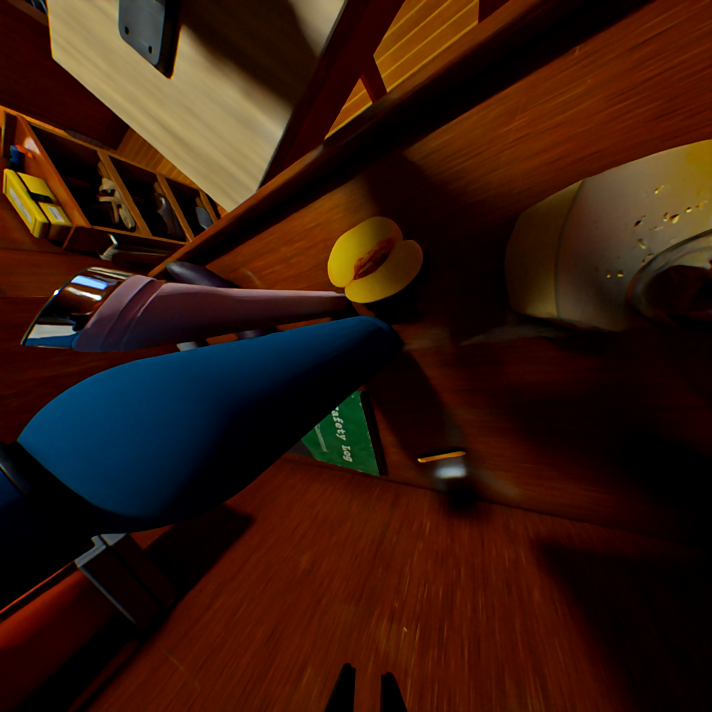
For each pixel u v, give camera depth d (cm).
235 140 21.8
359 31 16.4
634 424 15.2
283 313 13.5
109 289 6.9
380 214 17.0
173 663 15.9
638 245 10.4
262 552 22.8
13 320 26.1
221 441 5.6
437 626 15.0
